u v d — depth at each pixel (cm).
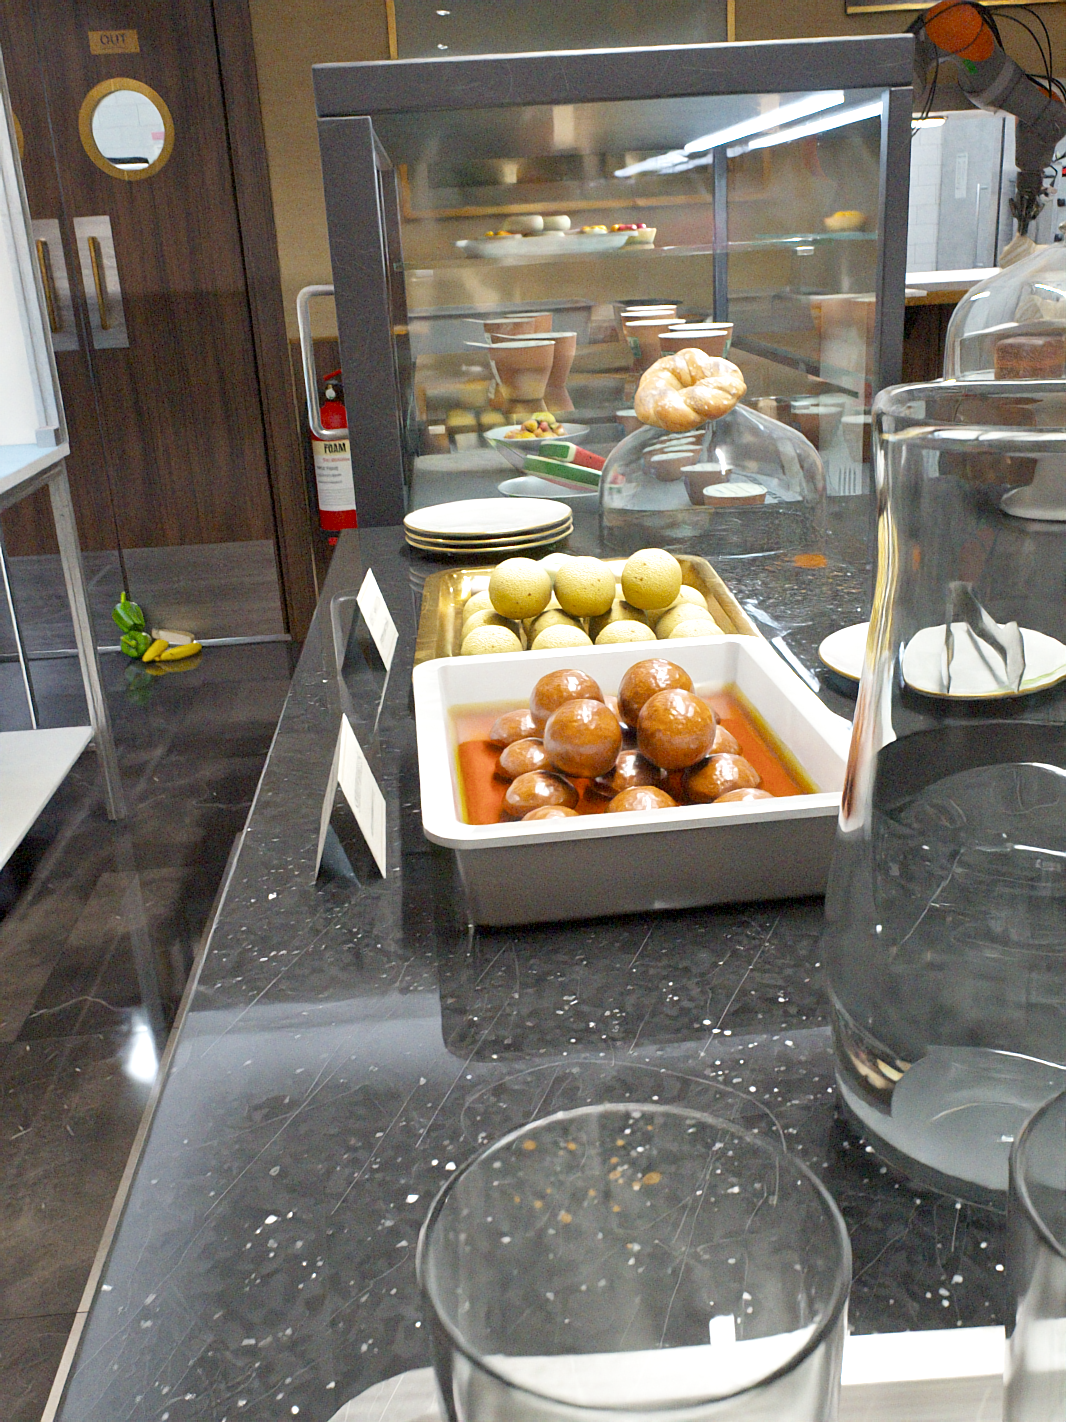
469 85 121.3
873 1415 29.7
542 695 62.5
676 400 110.6
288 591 412.3
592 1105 42.5
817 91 124.1
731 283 390.2
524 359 140.2
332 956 52.3
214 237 379.9
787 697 63.2
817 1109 41.7
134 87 365.0
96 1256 164.6
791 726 62.4
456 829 51.0
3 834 231.8
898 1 365.9
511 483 157.3
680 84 122.4
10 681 394.0
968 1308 33.8
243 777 311.9
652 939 52.2
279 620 419.6
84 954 236.5
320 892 57.5
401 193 375.6
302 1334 34.2
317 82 120.3
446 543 113.5
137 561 410.1
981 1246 35.8
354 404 130.3
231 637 420.6
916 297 375.8
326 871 59.4
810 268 348.0
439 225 379.2
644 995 48.4
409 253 381.2
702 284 389.8
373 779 65.6
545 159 373.9
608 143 180.9
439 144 164.2
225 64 361.0
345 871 59.3
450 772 56.8
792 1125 41.0
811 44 122.1
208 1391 32.6
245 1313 35.0
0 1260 164.9
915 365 400.8
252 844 62.6
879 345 132.2
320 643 93.7
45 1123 190.6
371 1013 48.3
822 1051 44.5
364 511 134.0
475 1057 45.3
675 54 121.6
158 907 252.0
